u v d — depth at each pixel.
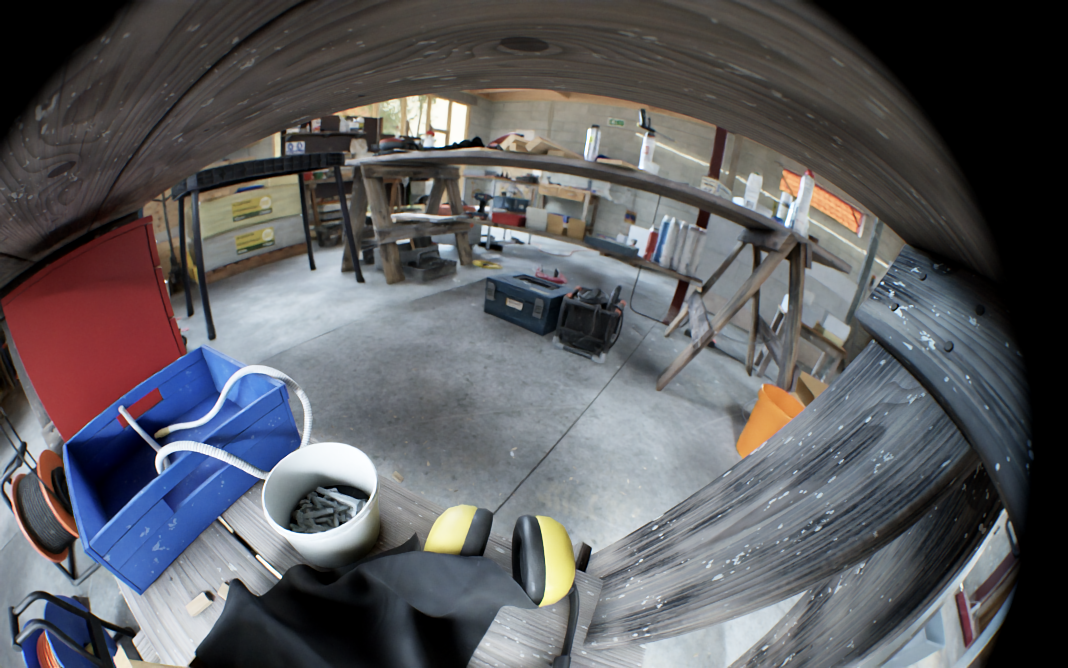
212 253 2.198
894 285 0.092
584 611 0.339
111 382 0.414
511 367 1.354
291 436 0.459
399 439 0.990
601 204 4.681
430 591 0.297
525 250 3.406
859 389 0.139
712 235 2.209
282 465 0.353
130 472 0.384
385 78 0.153
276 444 0.436
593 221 4.897
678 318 1.793
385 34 0.082
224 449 0.353
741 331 2.411
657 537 0.326
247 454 0.391
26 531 0.278
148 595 0.269
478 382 1.249
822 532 0.132
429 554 0.302
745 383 1.567
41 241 0.167
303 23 0.054
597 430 1.098
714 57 0.051
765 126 0.089
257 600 0.294
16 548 0.364
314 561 0.340
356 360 1.312
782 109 0.060
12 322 0.151
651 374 1.453
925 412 0.070
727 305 1.056
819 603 0.242
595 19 0.056
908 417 0.085
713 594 0.199
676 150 3.340
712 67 0.060
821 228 2.476
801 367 2.096
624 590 0.316
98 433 0.335
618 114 3.465
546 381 1.298
